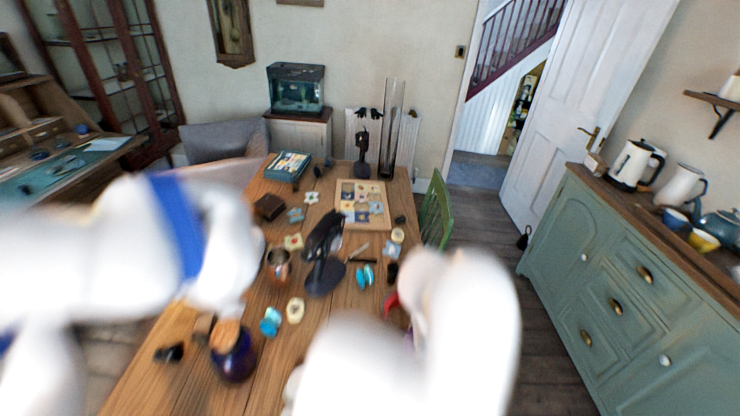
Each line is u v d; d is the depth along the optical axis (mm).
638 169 1226
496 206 2716
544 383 1368
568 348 1410
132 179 239
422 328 433
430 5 1881
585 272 1339
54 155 1230
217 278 274
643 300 1023
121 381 546
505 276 193
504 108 3402
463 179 3077
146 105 1903
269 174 1236
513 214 2530
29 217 169
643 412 982
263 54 2094
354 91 2247
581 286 1361
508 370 168
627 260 1110
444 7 1883
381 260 931
